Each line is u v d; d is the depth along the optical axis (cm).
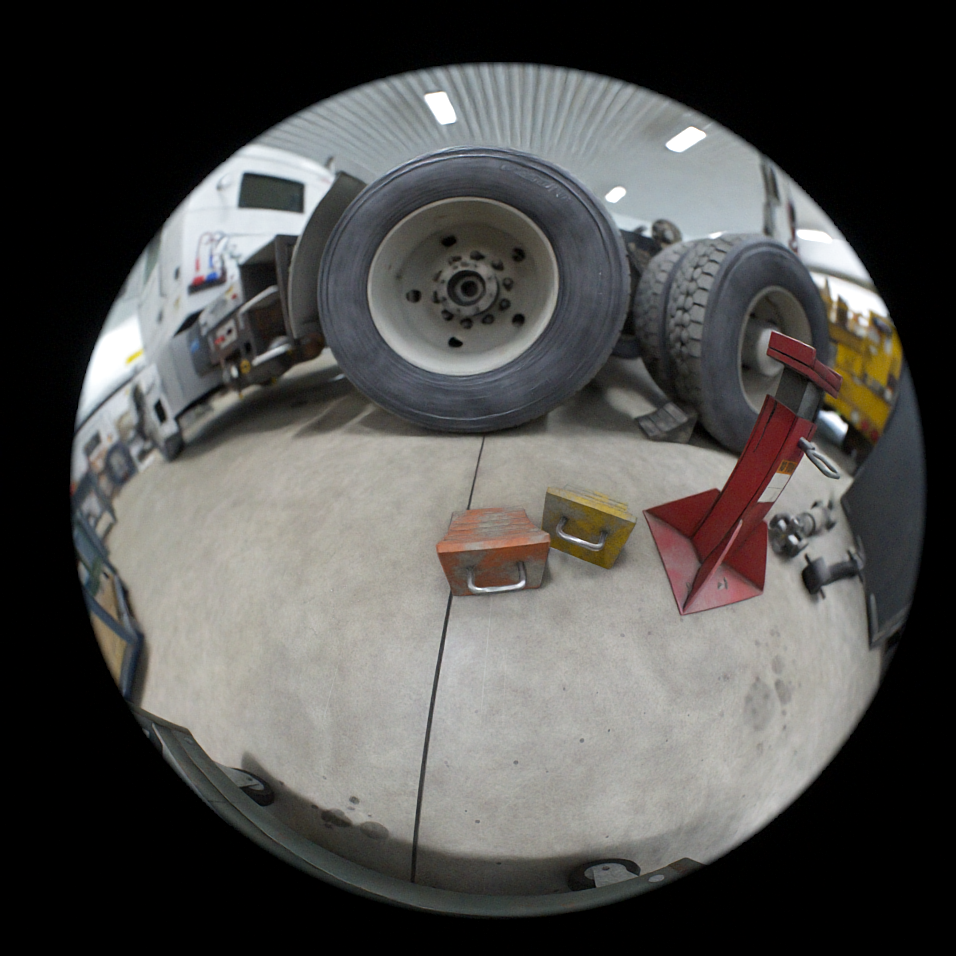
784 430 22.1
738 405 66.6
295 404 151.8
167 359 46.4
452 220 47.3
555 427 94.8
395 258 54.5
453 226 52.7
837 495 56.6
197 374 74.9
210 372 81.3
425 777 19.5
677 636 34.6
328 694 27.6
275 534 54.7
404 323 72.9
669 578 43.9
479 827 12.8
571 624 39.7
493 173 29.7
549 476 71.5
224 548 48.5
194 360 63.2
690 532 49.6
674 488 66.3
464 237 59.1
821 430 160.5
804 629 23.7
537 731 26.0
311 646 33.9
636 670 31.6
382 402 81.0
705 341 55.2
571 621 40.1
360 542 54.2
